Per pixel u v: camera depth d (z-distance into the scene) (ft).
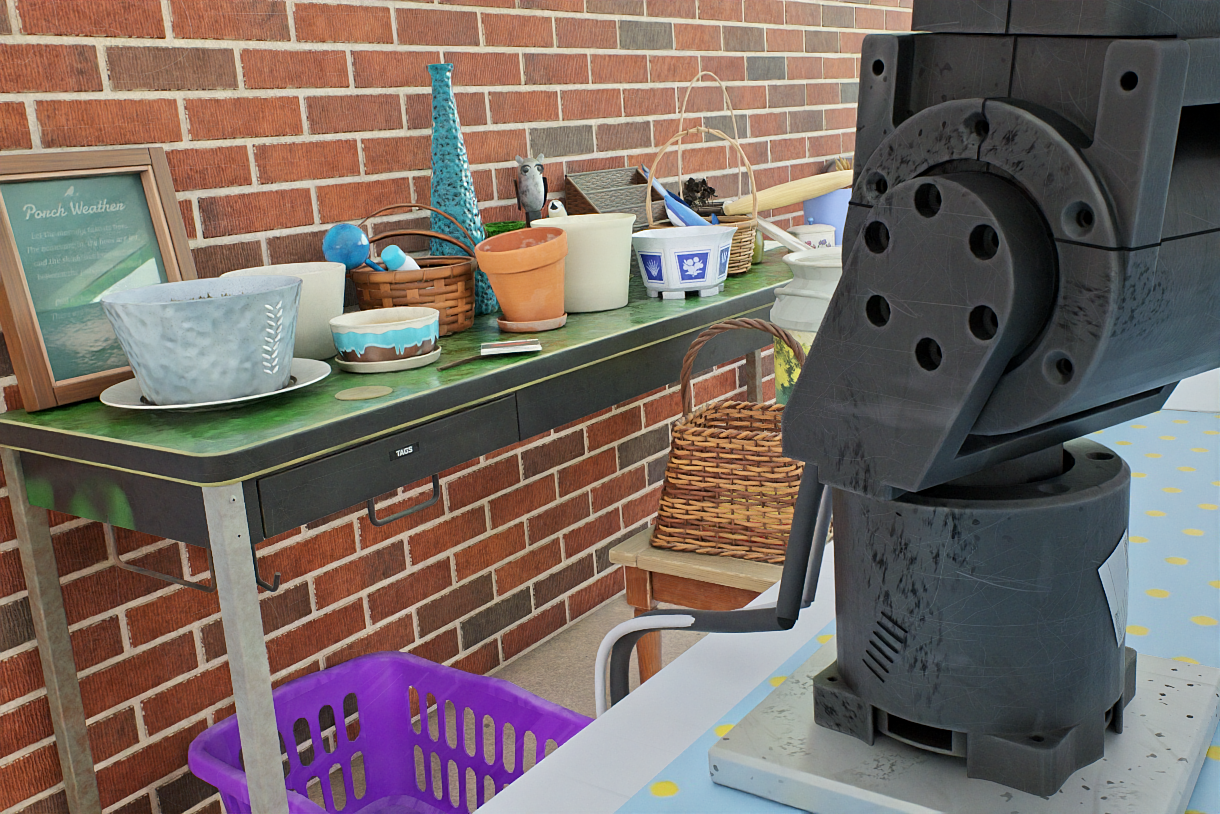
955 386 0.667
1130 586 1.133
